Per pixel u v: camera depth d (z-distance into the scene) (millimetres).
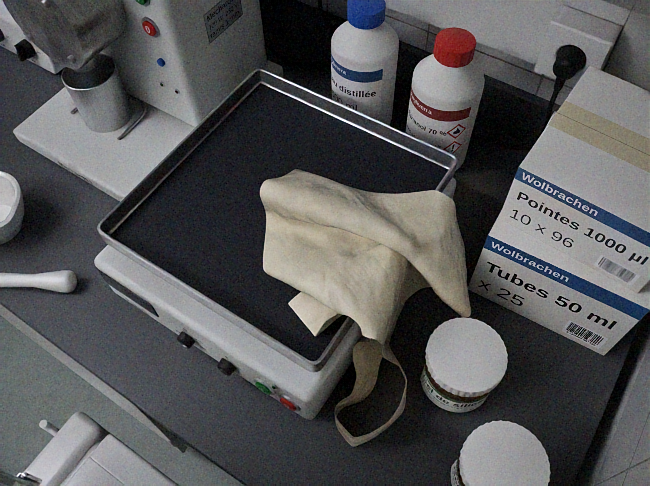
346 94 902
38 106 1039
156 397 753
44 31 787
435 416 732
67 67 896
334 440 719
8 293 838
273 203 693
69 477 764
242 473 701
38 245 881
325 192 690
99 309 822
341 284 646
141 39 828
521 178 644
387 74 874
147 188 770
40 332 805
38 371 1719
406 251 664
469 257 852
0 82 1076
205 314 704
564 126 663
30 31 812
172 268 714
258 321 674
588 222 628
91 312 819
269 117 843
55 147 932
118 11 783
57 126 956
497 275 760
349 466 702
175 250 728
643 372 731
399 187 771
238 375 766
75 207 917
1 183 888
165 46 806
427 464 701
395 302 669
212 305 665
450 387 660
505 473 609
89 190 934
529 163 636
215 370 771
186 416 739
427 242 681
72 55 792
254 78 868
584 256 671
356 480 694
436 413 734
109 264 744
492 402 739
